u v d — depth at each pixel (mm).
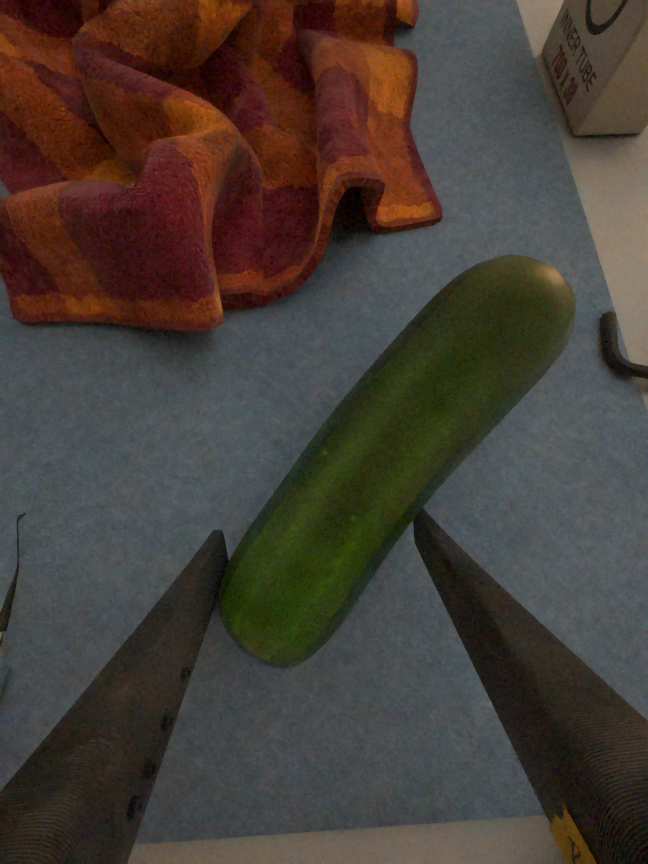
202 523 142
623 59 176
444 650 130
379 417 108
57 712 123
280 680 127
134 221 117
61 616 132
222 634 131
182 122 140
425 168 197
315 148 193
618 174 203
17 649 128
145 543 139
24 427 152
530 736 57
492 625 69
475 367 107
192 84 187
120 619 132
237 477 147
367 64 179
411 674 128
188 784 118
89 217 122
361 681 127
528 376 112
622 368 158
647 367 158
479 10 238
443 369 108
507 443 153
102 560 137
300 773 119
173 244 121
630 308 177
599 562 140
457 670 128
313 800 117
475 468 150
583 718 50
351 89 166
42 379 158
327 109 155
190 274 126
